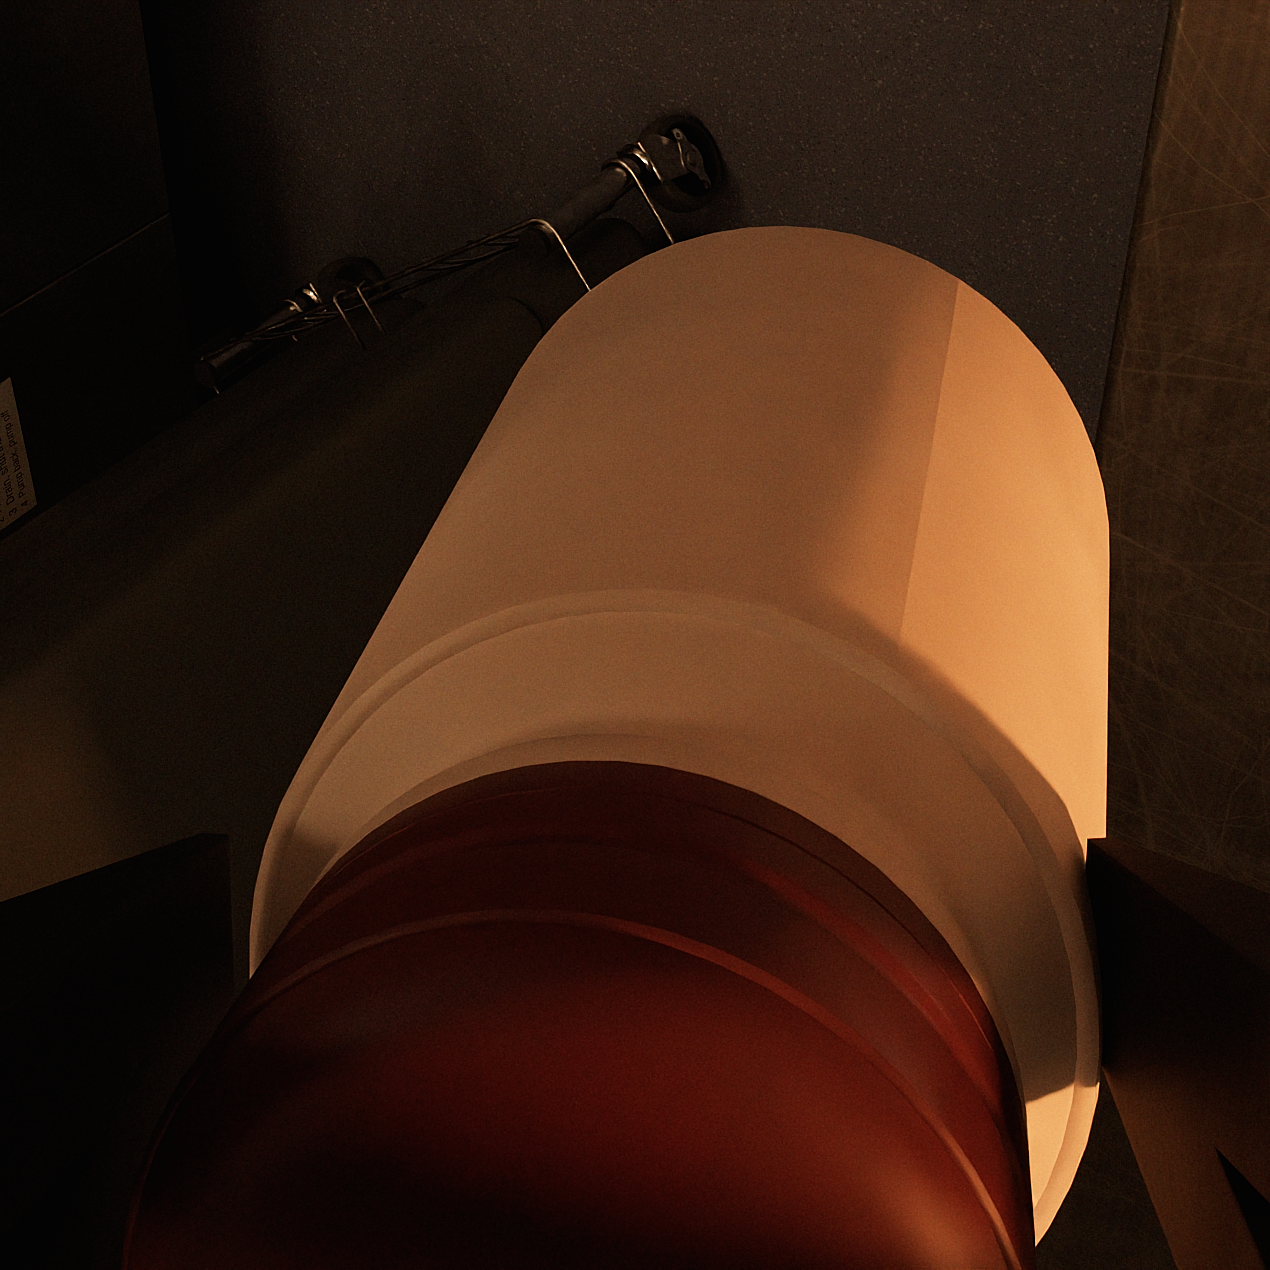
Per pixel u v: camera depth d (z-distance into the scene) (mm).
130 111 1622
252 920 99
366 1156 68
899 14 1343
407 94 1681
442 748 93
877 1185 66
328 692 1080
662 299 151
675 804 79
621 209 1590
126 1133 83
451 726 93
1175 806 298
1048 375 164
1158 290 258
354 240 1817
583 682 92
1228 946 78
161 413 1774
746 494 106
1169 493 272
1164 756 295
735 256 160
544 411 133
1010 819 92
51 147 1552
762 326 139
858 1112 67
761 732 90
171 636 1025
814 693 91
